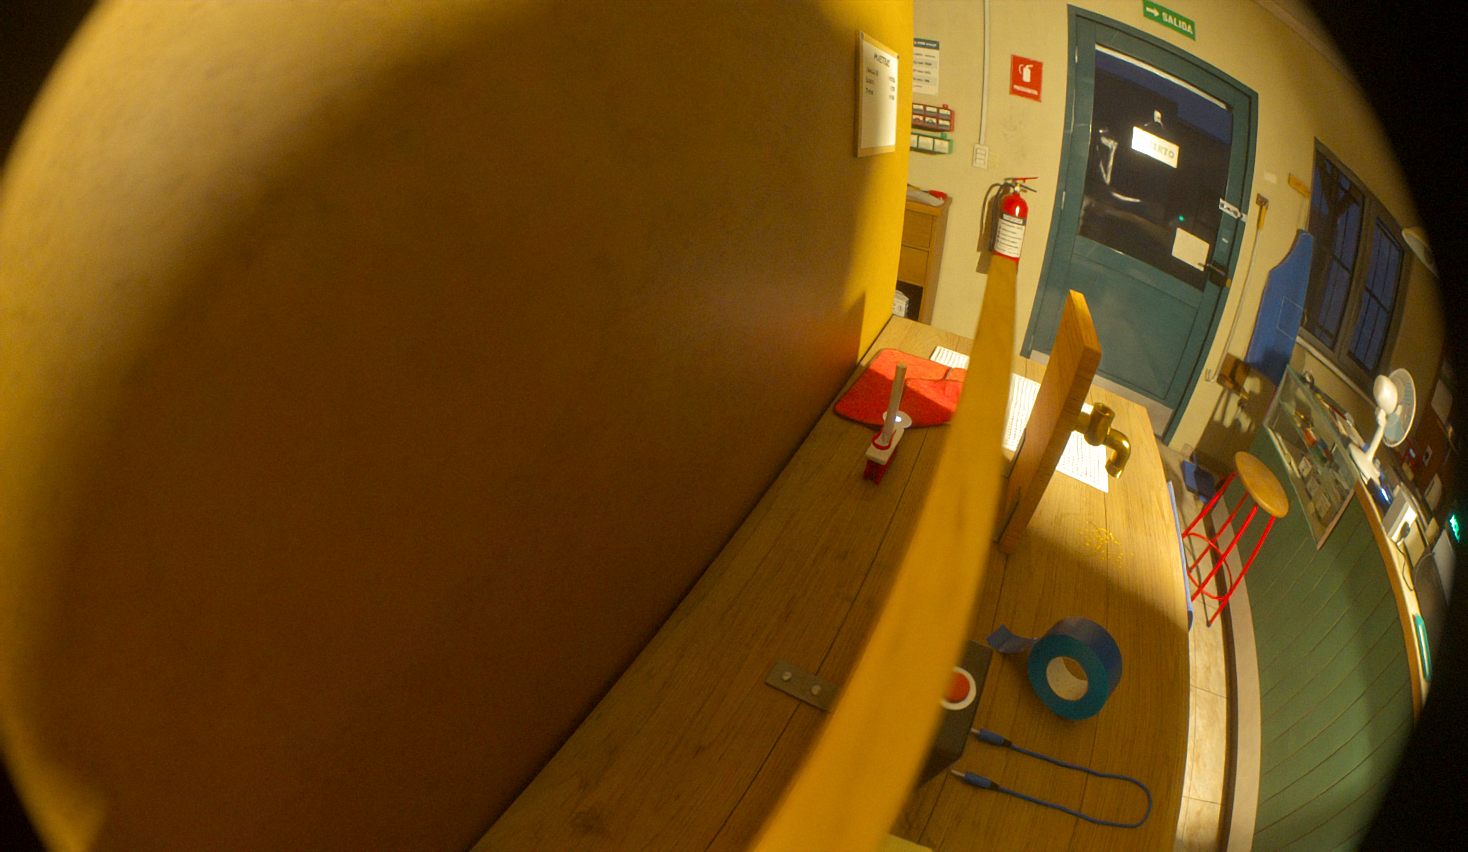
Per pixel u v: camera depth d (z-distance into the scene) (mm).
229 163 80
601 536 345
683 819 330
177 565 101
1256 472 869
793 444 662
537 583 299
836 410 727
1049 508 560
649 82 224
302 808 158
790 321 514
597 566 353
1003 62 1440
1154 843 214
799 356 573
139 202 55
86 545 61
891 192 729
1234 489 1252
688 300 340
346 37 91
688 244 316
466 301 193
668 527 429
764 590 503
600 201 236
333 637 174
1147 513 531
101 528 68
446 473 214
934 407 714
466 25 127
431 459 204
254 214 98
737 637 463
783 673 425
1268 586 838
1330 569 492
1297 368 1096
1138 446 647
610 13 178
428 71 127
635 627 438
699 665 441
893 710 61
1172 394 1799
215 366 104
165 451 92
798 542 549
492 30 137
